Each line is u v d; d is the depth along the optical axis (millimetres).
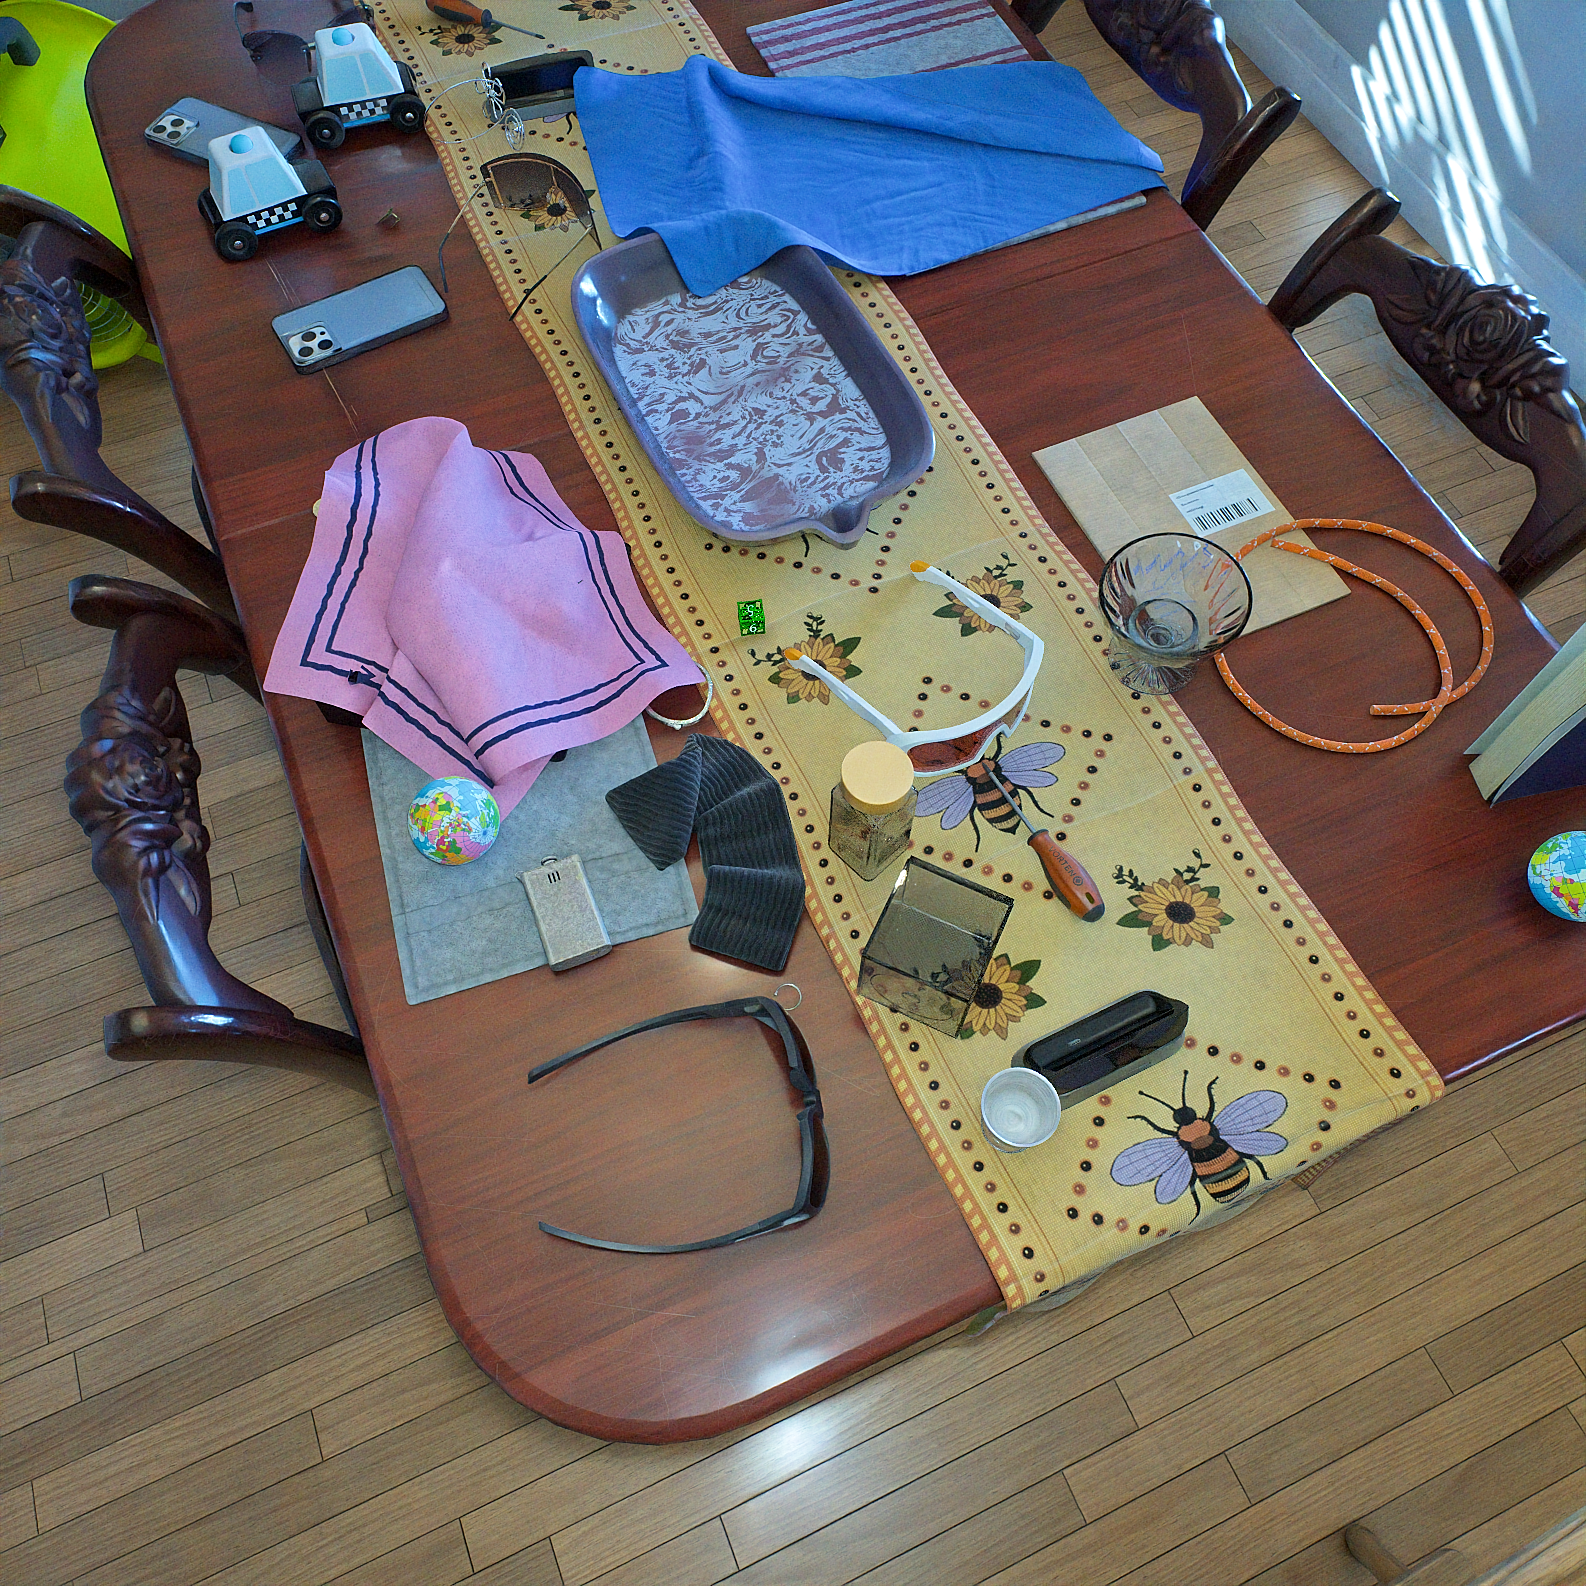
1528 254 2180
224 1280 1505
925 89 1324
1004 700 926
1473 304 1084
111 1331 1480
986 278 1213
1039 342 1174
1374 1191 1561
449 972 884
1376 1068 855
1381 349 2225
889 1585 1367
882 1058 858
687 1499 1403
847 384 1134
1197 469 1099
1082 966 890
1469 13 2140
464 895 911
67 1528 1389
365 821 941
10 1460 1419
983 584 1044
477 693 907
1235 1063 859
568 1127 837
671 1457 1422
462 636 912
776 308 1178
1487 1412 1449
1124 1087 850
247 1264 1514
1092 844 934
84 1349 1471
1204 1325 1489
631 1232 807
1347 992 882
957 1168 824
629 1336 779
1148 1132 837
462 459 982
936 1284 793
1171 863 927
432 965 886
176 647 972
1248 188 2421
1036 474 1101
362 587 938
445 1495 1404
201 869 894
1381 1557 1307
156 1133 1585
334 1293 1499
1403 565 1057
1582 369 2152
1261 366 1161
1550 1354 1478
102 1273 1509
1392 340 1154
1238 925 905
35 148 1873
